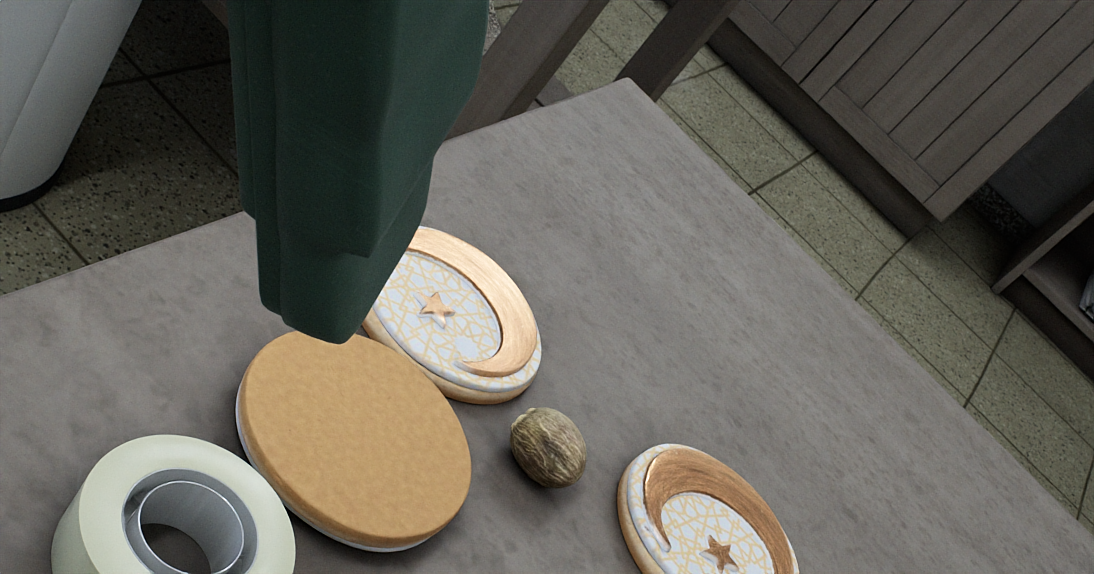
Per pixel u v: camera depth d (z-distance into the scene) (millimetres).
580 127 612
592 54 2607
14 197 1403
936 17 2706
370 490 357
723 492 456
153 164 1599
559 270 515
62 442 324
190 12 1872
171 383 358
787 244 659
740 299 588
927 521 551
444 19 121
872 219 2892
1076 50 2593
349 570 350
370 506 353
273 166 128
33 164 1382
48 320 348
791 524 489
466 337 434
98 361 348
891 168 2841
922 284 2804
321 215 130
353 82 111
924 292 2780
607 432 461
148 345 362
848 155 2951
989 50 2674
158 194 1567
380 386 389
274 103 119
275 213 134
